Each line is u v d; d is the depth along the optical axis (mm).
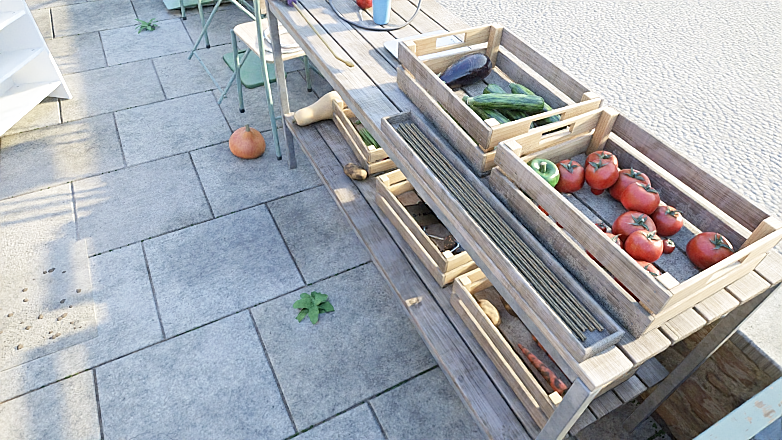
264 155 2311
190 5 3309
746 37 3375
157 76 2774
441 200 1006
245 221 2015
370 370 1580
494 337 1214
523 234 920
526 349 1288
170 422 1446
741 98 2821
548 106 1162
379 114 1215
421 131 1157
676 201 972
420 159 1073
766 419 661
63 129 2398
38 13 3252
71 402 1476
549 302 827
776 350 1116
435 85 1106
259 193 2132
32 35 2330
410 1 1695
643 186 920
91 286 1766
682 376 1214
